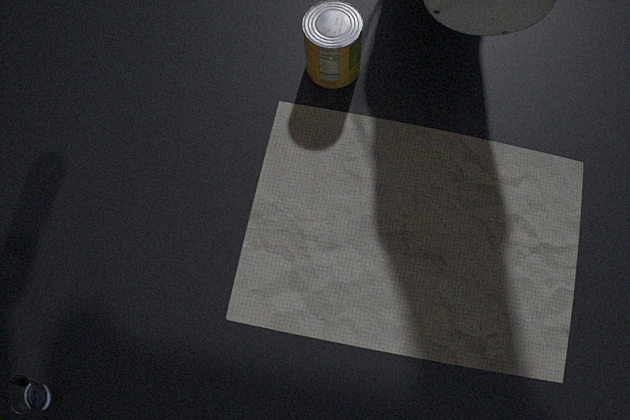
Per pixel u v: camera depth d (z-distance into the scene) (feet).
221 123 2.650
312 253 2.506
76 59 2.752
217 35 2.765
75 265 2.501
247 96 2.681
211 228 2.535
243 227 2.535
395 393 2.373
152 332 2.432
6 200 2.577
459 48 2.740
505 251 2.504
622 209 2.550
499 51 2.739
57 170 2.608
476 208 2.549
